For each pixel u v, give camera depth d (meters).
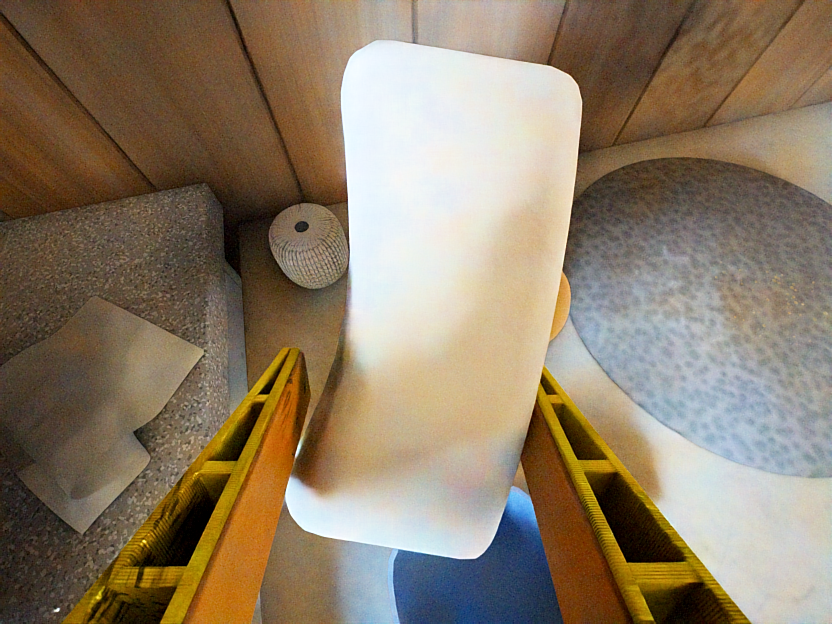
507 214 0.064
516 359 0.065
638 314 0.395
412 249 0.064
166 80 0.306
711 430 0.342
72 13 0.255
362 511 0.074
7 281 0.345
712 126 0.531
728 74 0.460
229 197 0.426
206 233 0.368
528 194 0.064
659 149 0.511
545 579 0.293
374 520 0.075
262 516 0.064
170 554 0.055
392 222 0.064
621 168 0.490
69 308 0.332
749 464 0.330
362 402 0.068
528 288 0.064
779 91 0.511
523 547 0.303
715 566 0.299
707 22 0.389
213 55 0.299
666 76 0.437
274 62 0.315
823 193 0.473
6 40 0.259
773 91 0.507
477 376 0.065
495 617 0.283
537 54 0.371
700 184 0.476
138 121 0.328
